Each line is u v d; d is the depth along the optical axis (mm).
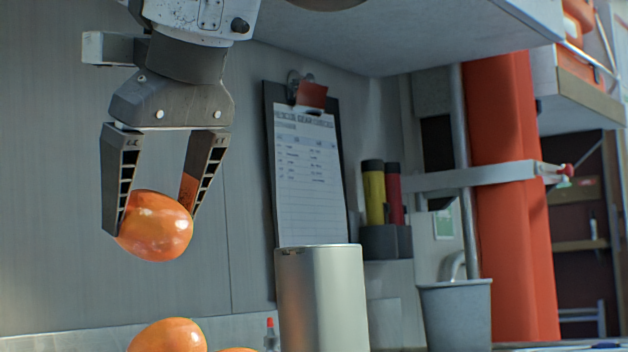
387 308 1654
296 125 1478
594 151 3739
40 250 1016
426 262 1878
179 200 788
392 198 1660
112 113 701
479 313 1511
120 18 1173
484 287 1523
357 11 1314
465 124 1703
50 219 1034
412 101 1912
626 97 3713
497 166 1650
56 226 1041
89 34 727
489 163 1674
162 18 675
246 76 1402
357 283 899
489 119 1675
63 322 1033
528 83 1749
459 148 1698
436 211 1897
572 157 2250
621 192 3519
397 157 1819
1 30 1004
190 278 1233
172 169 1227
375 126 1753
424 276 1862
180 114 718
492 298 1669
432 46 1542
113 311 1102
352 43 1487
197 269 1248
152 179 1191
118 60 733
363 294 915
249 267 1351
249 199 1371
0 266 967
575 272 3752
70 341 1006
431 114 1876
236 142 1359
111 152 703
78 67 1099
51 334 984
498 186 1658
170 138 1231
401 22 1386
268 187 1418
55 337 988
